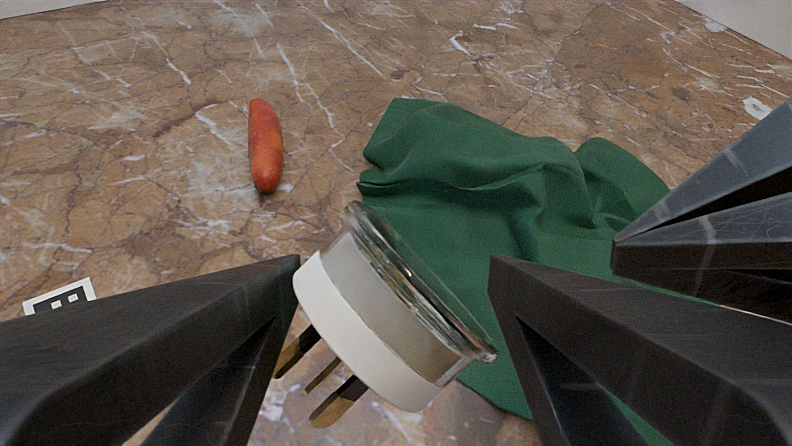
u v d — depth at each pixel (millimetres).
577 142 513
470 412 321
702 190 92
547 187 379
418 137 423
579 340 71
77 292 349
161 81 510
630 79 601
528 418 309
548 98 559
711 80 617
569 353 74
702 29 703
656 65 628
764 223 83
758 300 93
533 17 679
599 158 460
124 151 441
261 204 417
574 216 386
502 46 622
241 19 602
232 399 82
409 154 429
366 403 319
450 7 675
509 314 101
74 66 511
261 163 410
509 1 703
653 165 501
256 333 93
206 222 399
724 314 63
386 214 408
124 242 379
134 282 358
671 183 486
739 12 695
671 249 91
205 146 455
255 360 88
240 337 79
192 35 569
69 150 435
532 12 689
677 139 533
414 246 395
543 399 85
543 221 371
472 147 423
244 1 630
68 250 370
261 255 384
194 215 403
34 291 347
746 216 85
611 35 667
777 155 88
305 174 445
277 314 98
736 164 91
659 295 73
